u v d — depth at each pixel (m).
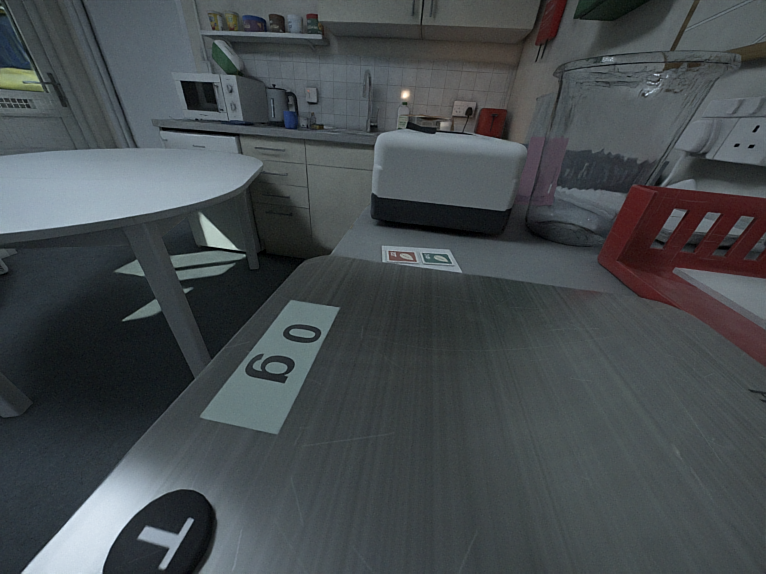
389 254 0.211
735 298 0.175
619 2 0.678
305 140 1.613
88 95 2.187
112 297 1.559
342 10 1.474
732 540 0.059
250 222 1.937
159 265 0.758
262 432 0.073
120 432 0.926
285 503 0.060
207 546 0.053
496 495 0.064
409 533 0.057
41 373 1.100
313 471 0.065
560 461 0.071
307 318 0.114
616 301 0.143
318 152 1.637
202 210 1.952
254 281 1.808
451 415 0.081
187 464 0.065
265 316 0.114
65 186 0.805
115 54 2.205
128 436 0.917
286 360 0.094
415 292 0.138
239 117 1.784
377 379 0.090
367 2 1.440
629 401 0.089
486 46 1.669
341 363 0.095
